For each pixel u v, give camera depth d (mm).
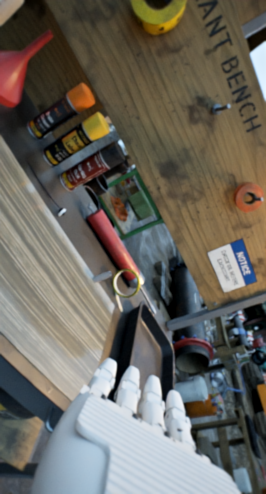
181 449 94
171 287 4641
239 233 875
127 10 604
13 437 832
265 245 882
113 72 685
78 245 707
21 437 859
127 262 857
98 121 645
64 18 629
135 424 96
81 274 661
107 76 692
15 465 792
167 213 877
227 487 83
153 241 5122
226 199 824
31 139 681
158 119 734
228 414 7933
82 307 608
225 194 816
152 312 884
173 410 165
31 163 640
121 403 137
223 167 776
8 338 386
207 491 74
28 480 1070
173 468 78
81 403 101
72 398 455
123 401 141
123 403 137
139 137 768
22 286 459
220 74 651
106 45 652
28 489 1051
